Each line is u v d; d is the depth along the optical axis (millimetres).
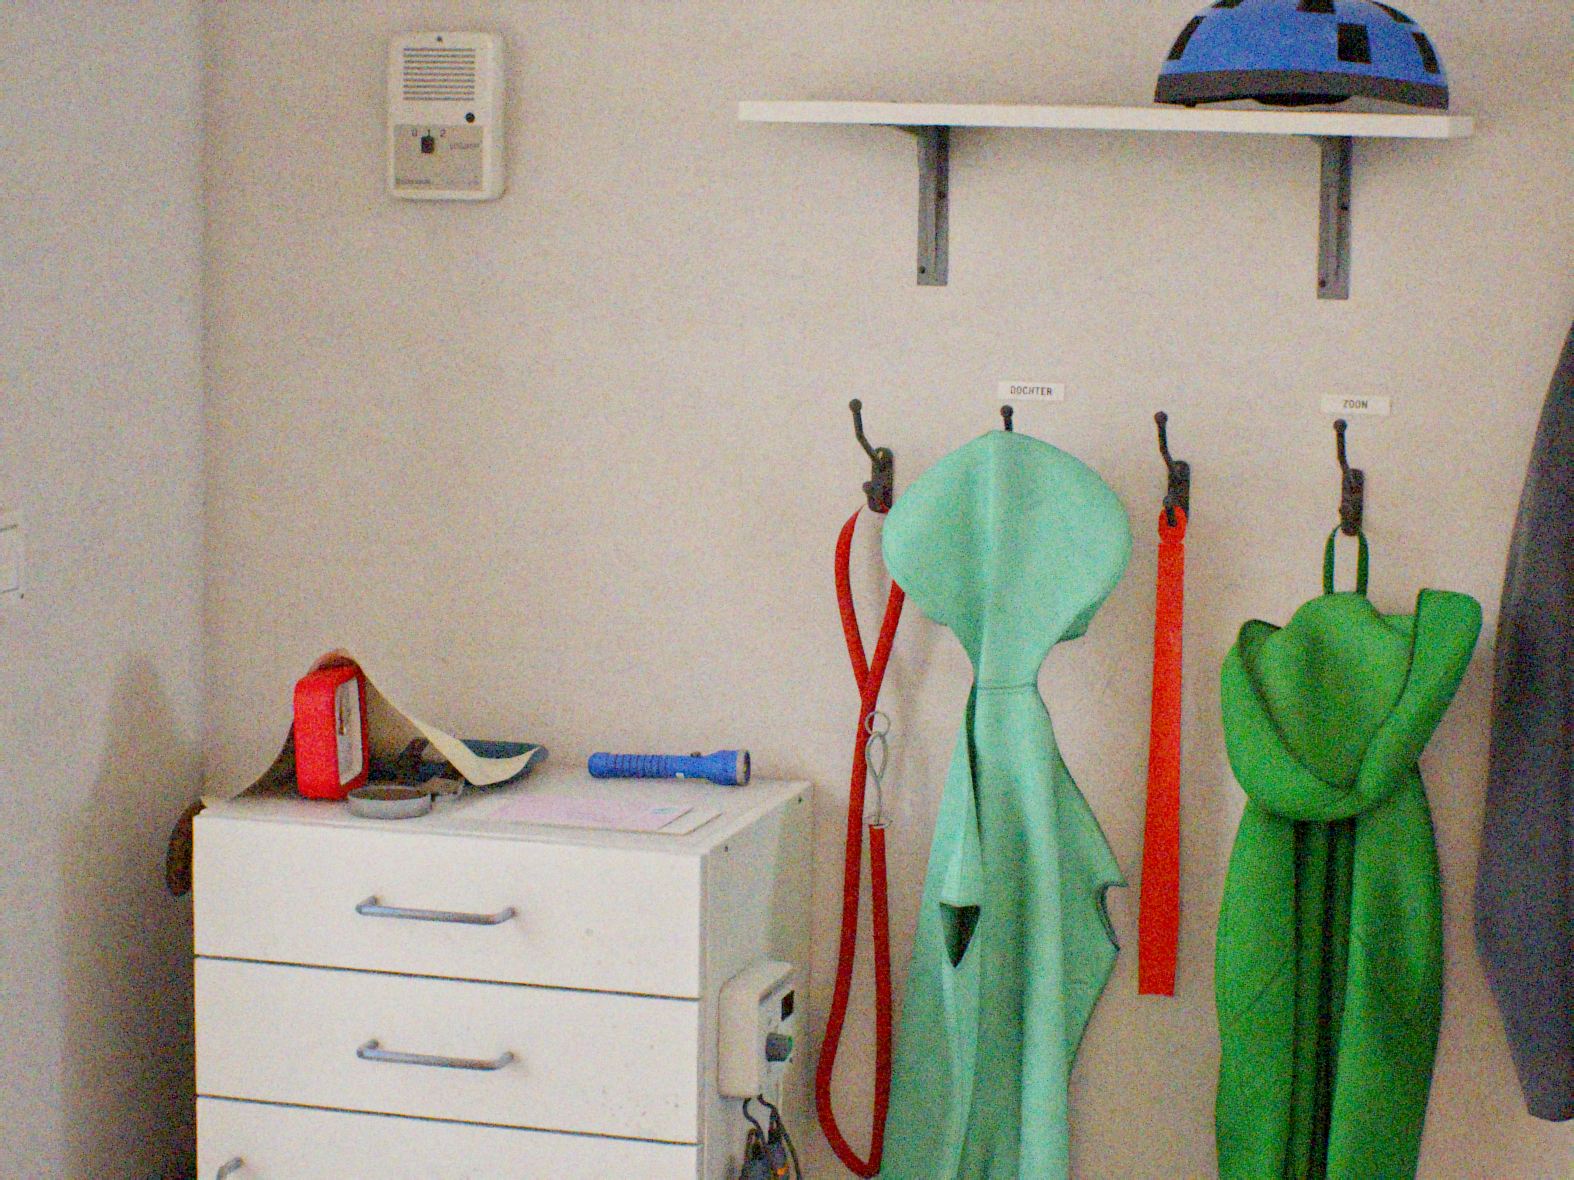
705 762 3627
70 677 3532
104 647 3598
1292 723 3394
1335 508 3489
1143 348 3519
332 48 3701
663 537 3671
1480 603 3463
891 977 3663
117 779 3640
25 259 3398
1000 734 3483
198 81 3731
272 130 3729
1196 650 3541
